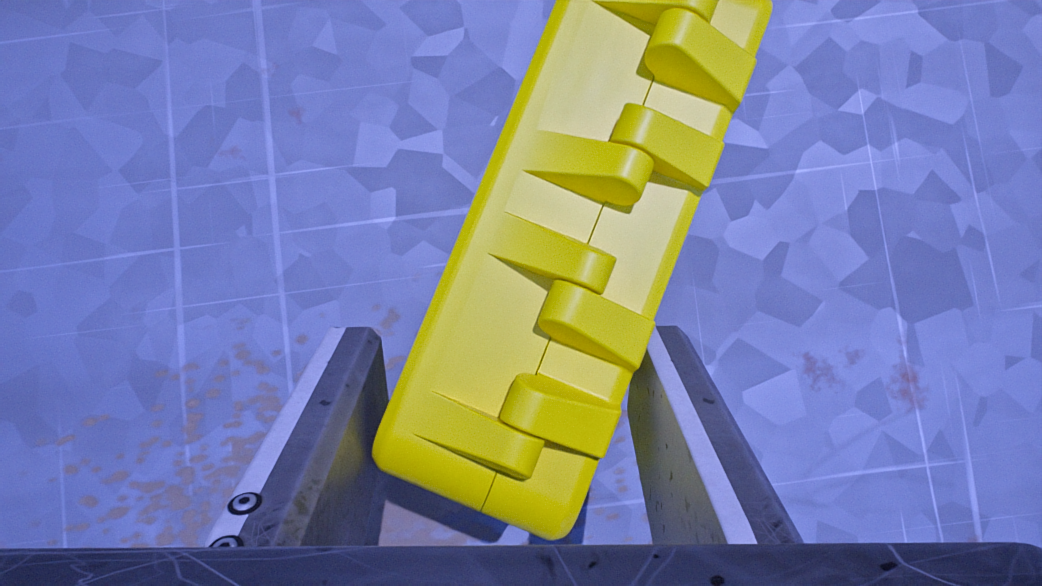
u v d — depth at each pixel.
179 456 0.176
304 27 0.186
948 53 0.183
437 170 0.182
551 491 0.098
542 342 0.100
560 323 0.092
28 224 0.183
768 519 0.070
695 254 0.179
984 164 0.180
